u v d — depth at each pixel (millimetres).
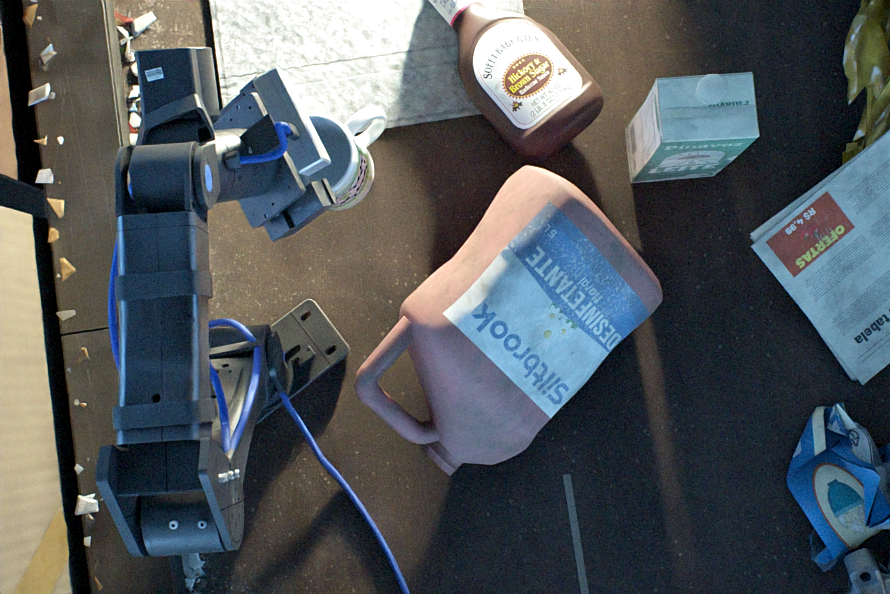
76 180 1189
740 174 1226
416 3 1239
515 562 1187
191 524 814
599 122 1231
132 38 1240
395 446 1198
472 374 1052
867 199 1155
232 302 1213
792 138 1229
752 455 1198
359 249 1218
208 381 819
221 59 1233
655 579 1186
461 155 1228
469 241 1101
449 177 1225
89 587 1193
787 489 1194
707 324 1211
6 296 1113
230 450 848
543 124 1154
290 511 1192
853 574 1119
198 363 797
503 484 1195
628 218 1221
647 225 1220
